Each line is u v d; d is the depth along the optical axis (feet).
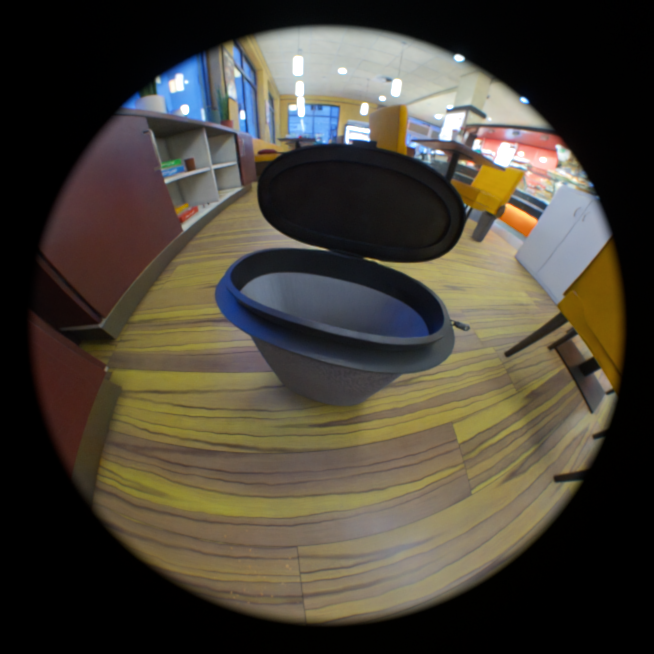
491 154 11.843
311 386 0.854
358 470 0.960
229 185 4.735
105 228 0.949
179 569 0.377
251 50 3.560
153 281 2.015
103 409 0.815
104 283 1.046
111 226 1.014
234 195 4.773
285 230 0.746
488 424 1.118
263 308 0.495
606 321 0.492
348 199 0.584
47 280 0.518
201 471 0.839
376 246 0.667
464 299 2.190
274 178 0.571
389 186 0.509
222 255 2.481
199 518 0.638
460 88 4.924
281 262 0.767
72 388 0.496
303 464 0.970
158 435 0.916
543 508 0.539
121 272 1.251
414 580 0.451
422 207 0.523
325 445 1.060
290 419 1.157
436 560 0.520
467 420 1.158
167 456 0.841
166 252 2.243
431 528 0.674
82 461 0.490
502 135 8.665
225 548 0.551
